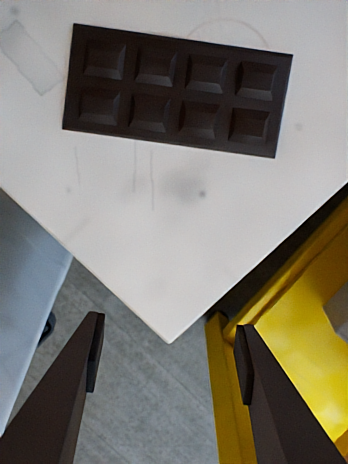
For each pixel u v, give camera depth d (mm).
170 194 502
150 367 1427
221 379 1145
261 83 476
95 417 1454
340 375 1265
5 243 718
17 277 682
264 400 182
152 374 1430
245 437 988
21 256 724
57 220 507
